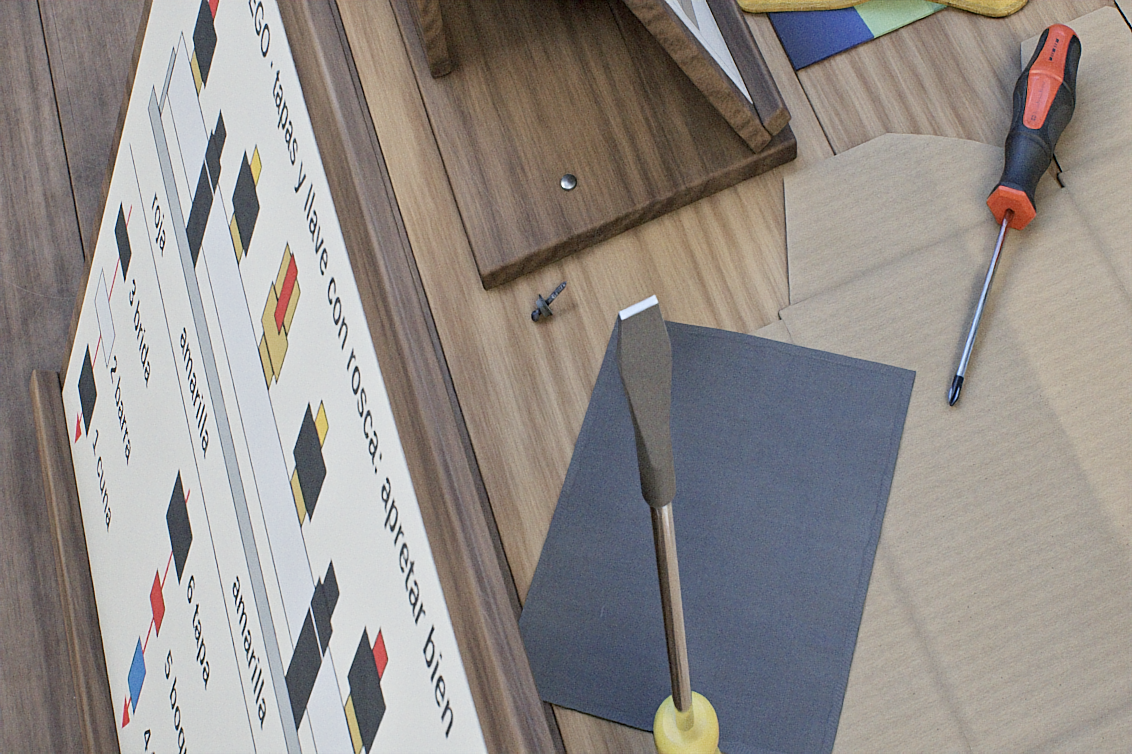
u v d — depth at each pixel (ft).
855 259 3.405
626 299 3.436
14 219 3.724
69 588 3.119
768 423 3.242
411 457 2.077
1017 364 3.246
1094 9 3.655
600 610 3.107
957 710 2.933
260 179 2.516
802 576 3.082
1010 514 3.098
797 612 3.049
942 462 3.164
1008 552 3.062
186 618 2.719
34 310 3.597
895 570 3.072
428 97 3.698
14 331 3.576
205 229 2.705
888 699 2.956
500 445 3.305
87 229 3.687
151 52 2.961
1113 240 3.356
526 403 3.344
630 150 3.563
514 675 1.884
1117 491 3.095
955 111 3.567
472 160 3.599
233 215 2.604
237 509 2.549
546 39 3.739
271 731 2.411
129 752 2.934
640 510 3.197
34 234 3.697
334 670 2.239
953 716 2.929
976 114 3.557
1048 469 3.132
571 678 3.050
